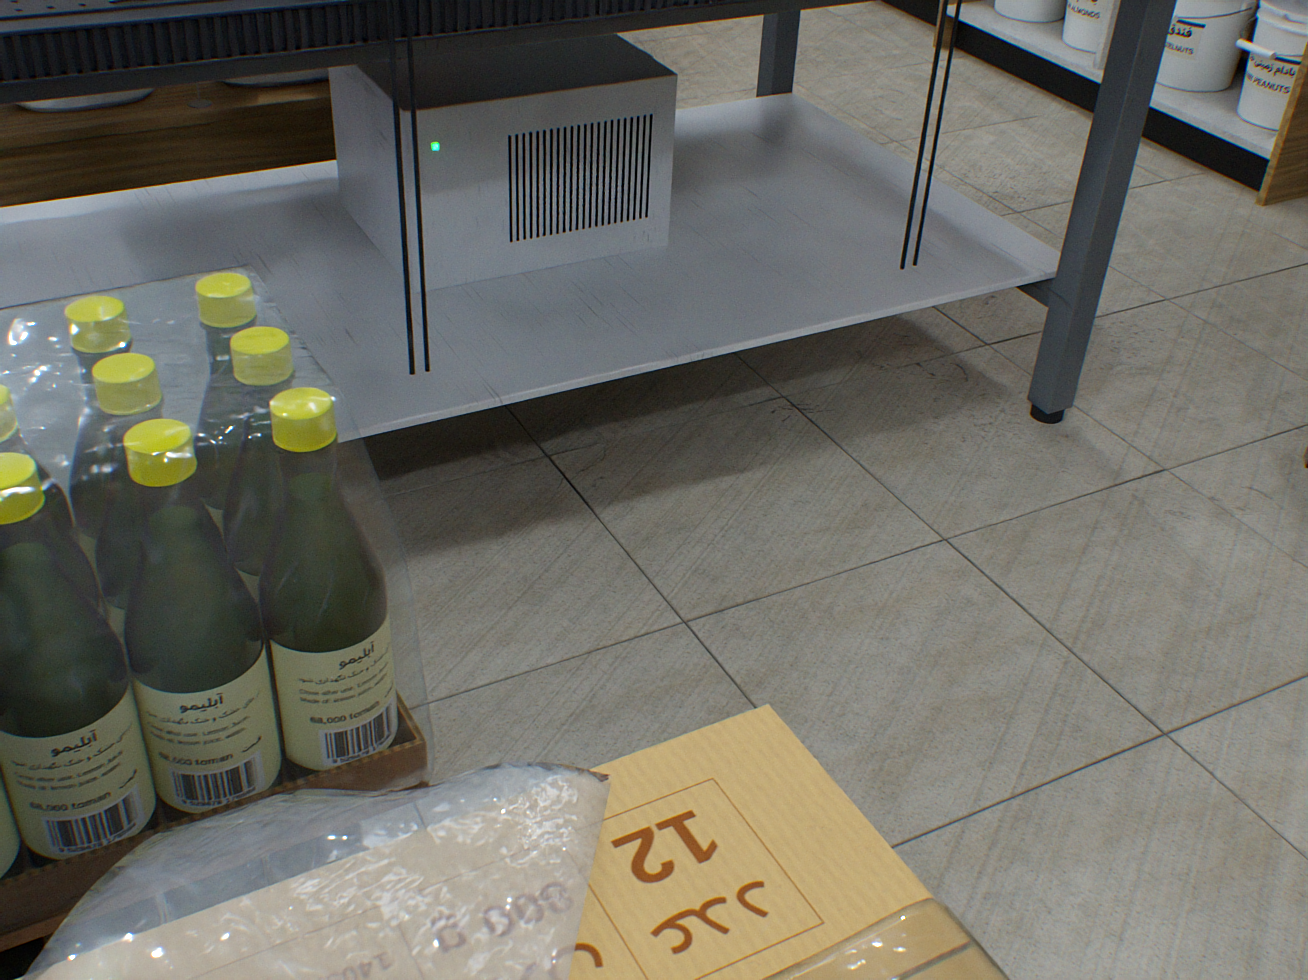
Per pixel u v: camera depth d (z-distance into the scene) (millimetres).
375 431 1642
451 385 1719
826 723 1604
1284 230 2771
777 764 666
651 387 2196
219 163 2463
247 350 733
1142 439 2127
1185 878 1441
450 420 2096
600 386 2193
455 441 2051
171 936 575
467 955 572
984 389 2229
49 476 1531
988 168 2980
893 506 1959
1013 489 2003
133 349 1759
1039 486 2012
